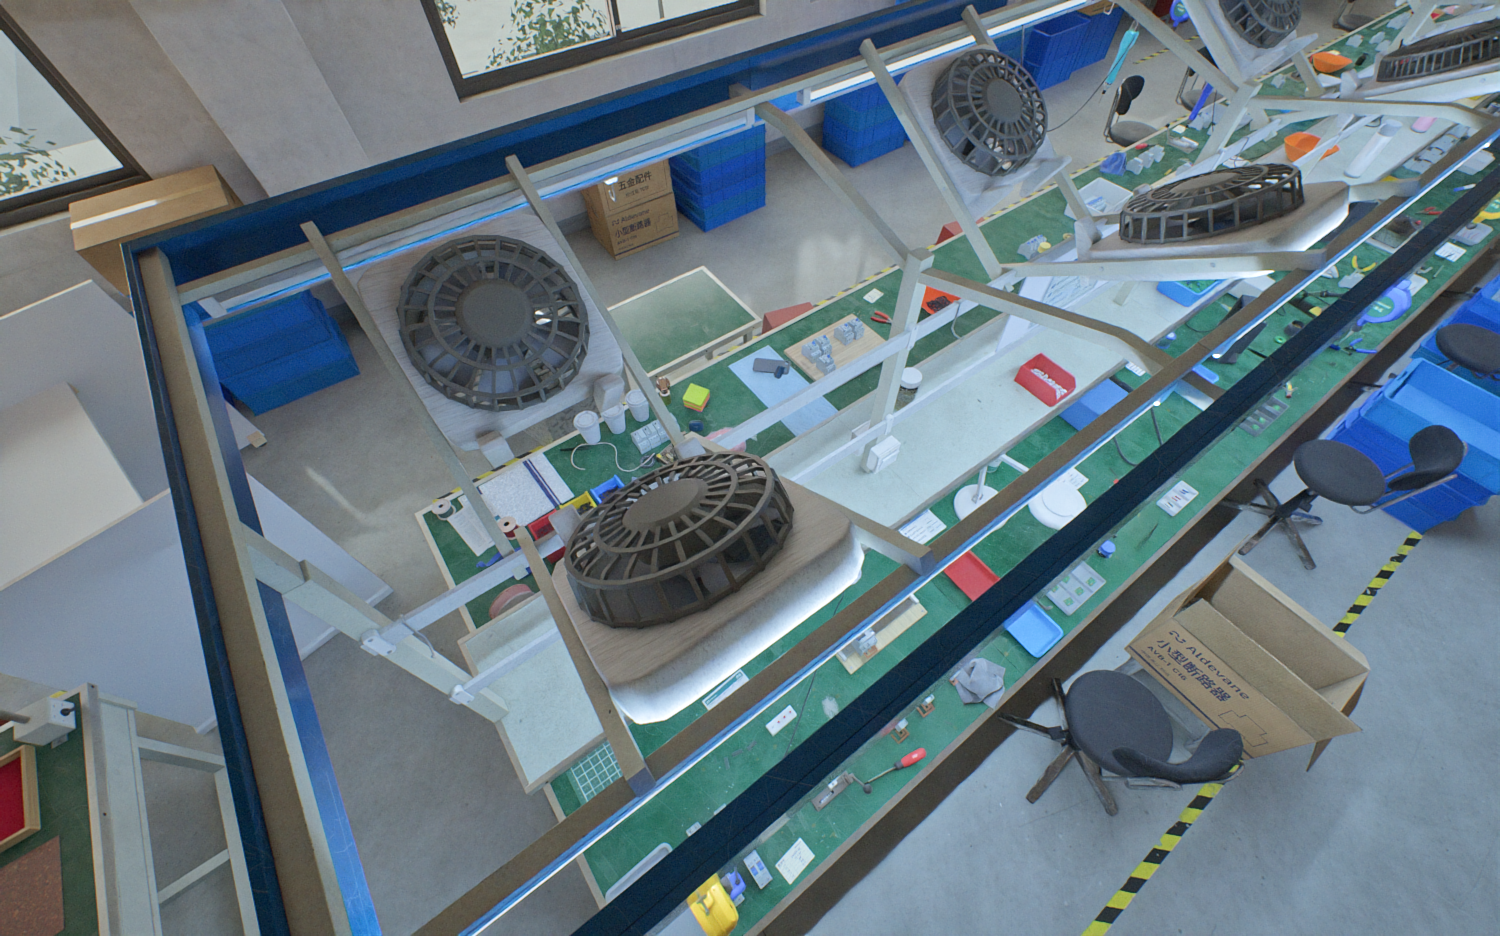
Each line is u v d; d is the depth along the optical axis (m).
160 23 2.441
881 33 1.648
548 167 1.225
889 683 0.597
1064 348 2.192
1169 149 3.664
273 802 0.550
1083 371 2.125
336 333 3.582
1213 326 2.756
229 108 2.727
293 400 3.465
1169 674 2.222
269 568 0.774
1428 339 3.635
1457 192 3.396
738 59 1.427
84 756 1.717
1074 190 1.650
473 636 1.572
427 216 1.148
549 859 0.546
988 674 1.849
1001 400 2.047
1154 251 1.239
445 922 0.519
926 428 1.976
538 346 1.137
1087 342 2.210
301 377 3.410
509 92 3.574
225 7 2.518
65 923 1.499
